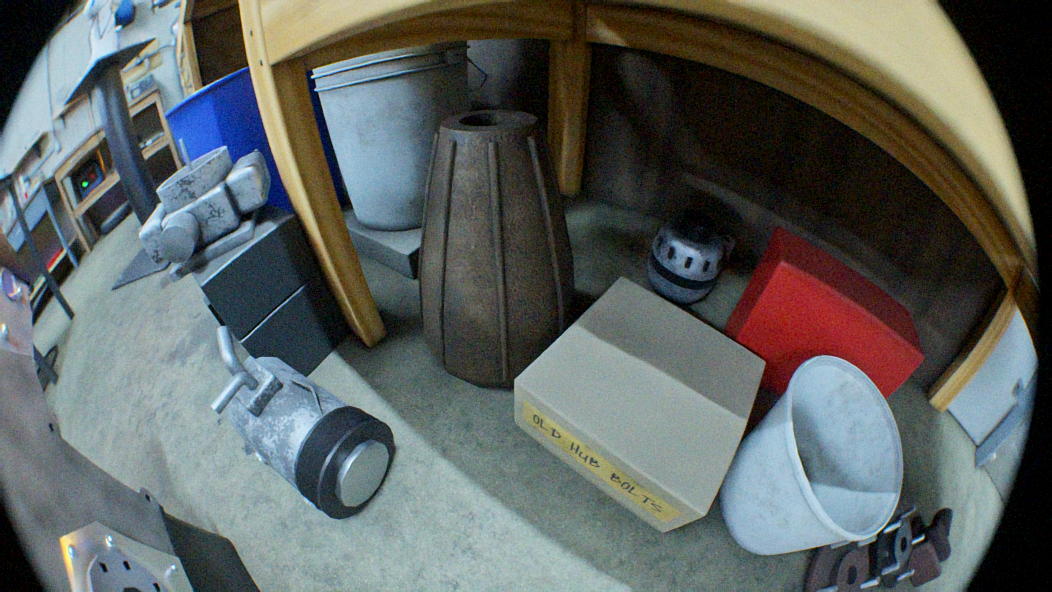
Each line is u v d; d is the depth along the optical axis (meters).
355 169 0.520
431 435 0.401
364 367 0.473
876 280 0.392
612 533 0.309
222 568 0.206
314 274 0.412
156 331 0.531
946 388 0.247
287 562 0.270
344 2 0.106
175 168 1.889
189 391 0.426
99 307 0.627
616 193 0.764
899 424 0.306
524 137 0.274
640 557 0.286
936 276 0.249
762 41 0.307
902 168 0.241
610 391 0.320
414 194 0.562
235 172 0.281
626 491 0.300
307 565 0.273
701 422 0.288
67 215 0.914
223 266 0.286
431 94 0.448
